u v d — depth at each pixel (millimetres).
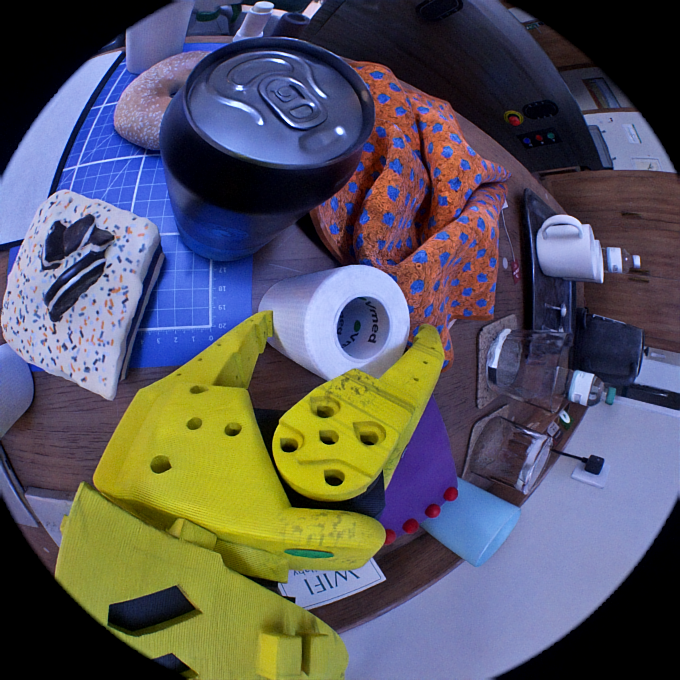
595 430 431
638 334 327
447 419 249
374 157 145
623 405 494
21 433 68
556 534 208
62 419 92
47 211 50
